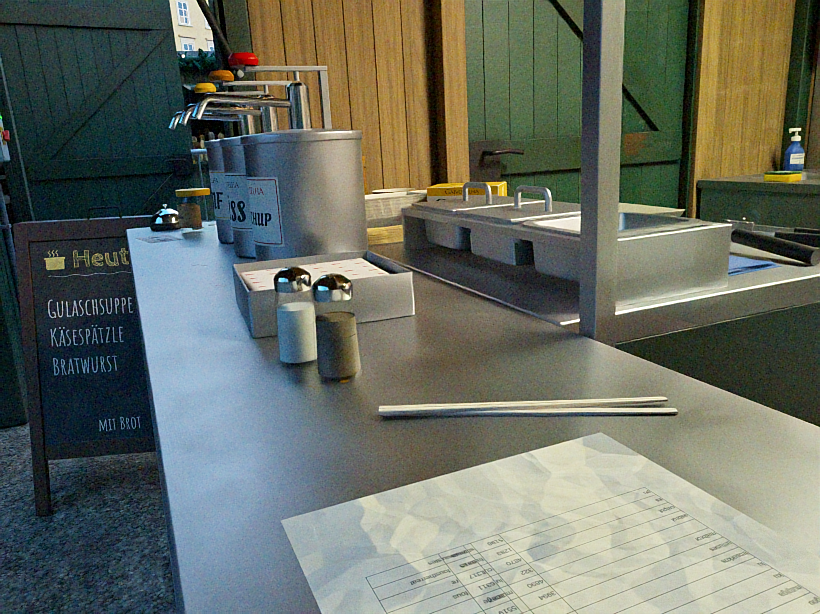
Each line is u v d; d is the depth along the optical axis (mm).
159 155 4217
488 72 2117
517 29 2128
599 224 598
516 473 379
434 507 349
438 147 2085
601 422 440
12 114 3912
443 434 434
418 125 2055
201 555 319
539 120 2231
